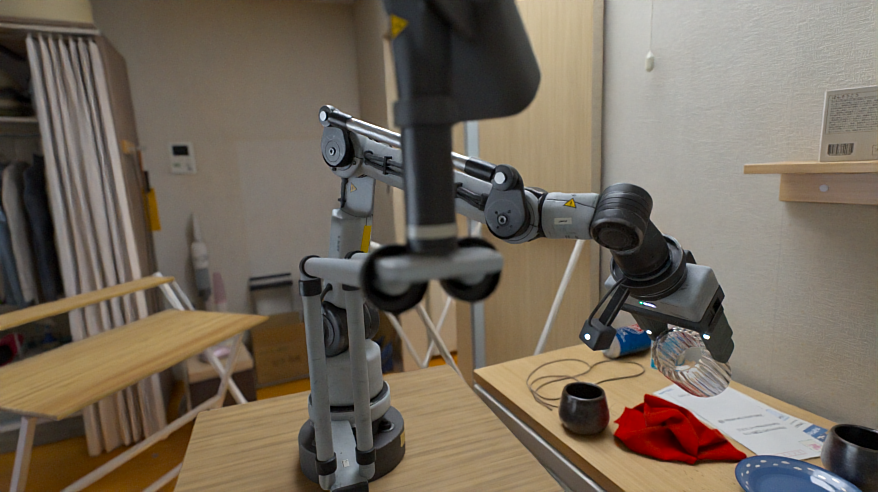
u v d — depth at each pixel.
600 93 1.240
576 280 1.364
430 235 0.245
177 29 2.874
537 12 1.393
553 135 1.386
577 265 1.353
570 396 0.813
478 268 0.238
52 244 2.385
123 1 2.755
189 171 2.971
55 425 2.478
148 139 2.889
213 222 3.091
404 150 0.244
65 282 2.207
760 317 0.948
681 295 0.460
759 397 0.920
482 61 0.262
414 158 0.240
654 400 0.860
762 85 0.897
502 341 1.795
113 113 2.277
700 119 1.016
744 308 0.975
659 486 0.687
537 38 1.406
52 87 2.102
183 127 2.953
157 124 2.897
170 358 1.524
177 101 2.922
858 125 0.717
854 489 0.643
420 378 0.980
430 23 0.230
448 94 0.241
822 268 0.841
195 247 2.912
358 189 0.651
